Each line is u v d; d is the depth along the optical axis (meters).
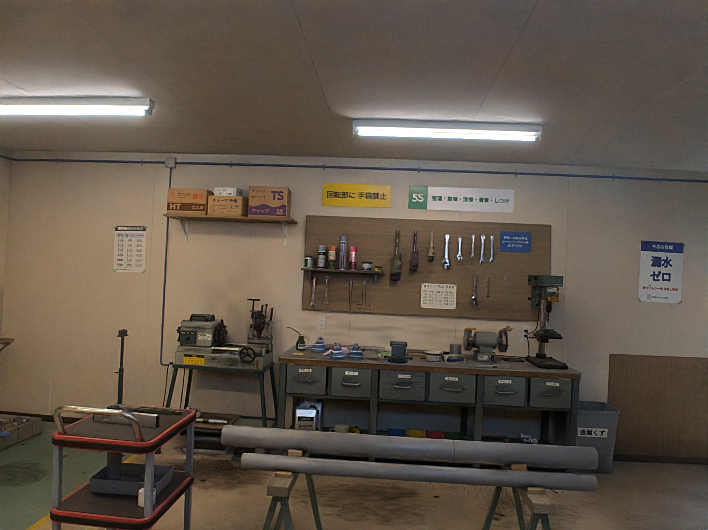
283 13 1.964
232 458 3.847
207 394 4.417
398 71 2.484
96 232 4.516
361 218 4.338
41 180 4.562
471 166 4.307
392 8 1.891
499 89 2.650
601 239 4.223
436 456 2.097
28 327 4.541
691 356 4.152
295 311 4.381
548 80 2.492
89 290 4.509
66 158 4.551
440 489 3.486
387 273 4.314
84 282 4.513
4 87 2.899
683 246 4.174
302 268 4.233
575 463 2.058
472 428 4.260
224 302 4.424
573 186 4.247
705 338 4.147
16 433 3.897
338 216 4.351
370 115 3.196
